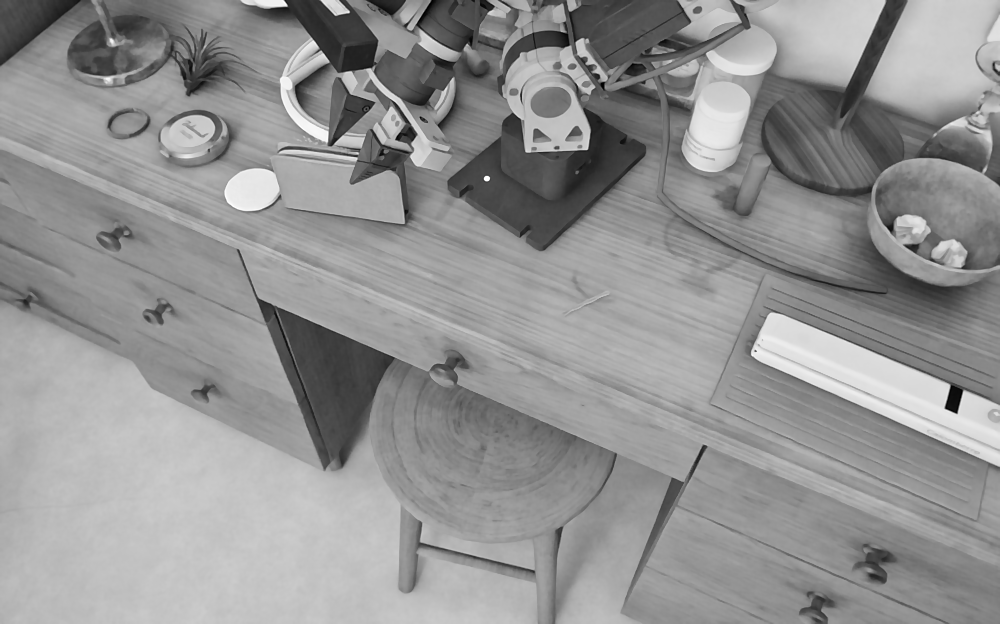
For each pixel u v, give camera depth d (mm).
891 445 712
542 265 817
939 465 702
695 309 791
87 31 982
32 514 1446
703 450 802
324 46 611
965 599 781
